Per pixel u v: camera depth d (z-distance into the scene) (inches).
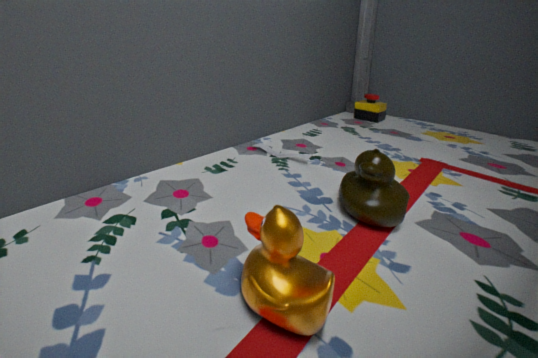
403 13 33.16
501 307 9.01
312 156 20.44
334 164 19.08
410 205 14.27
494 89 27.90
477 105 28.83
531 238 12.40
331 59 31.88
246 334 7.63
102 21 14.17
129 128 15.90
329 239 11.45
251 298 7.88
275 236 7.74
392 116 34.28
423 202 14.64
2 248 10.60
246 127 22.97
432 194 15.52
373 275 9.77
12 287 8.97
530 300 9.34
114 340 7.42
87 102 14.15
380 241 11.47
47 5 12.48
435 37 31.00
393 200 12.08
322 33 29.71
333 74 32.69
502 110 27.61
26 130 12.52
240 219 12.61
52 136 13.25
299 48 26.98
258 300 7.72
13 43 11.83
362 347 7.50
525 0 26.25
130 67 15.49
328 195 14.93
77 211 12.90
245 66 21.96
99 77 14.41
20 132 12.38
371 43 35.54
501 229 12.86
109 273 9.46
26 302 8.47
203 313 8.15
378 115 30.63
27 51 12.19
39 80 12.62
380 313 8.44
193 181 16.12
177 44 17.41
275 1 23.56
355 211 12.32
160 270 9.62
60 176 13.71
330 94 32.80
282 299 7.48
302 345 7.43
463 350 7.67
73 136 13.89
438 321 8.37
